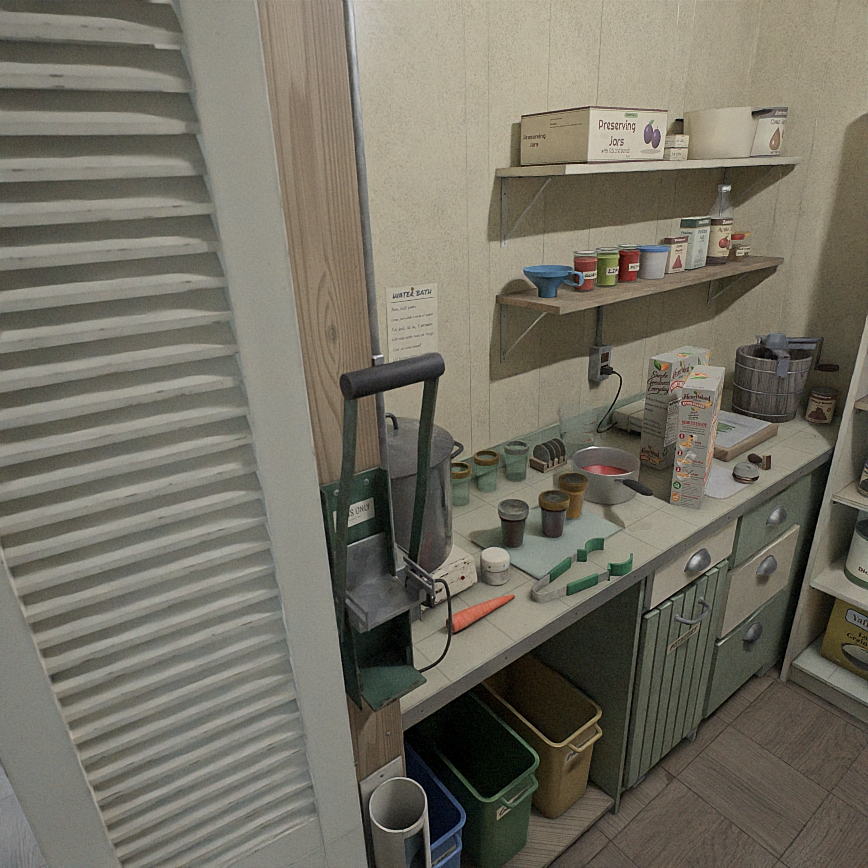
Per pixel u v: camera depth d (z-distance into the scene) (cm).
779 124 184.7
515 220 158.5
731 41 190.2
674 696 169.6
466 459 169.2
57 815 52.8
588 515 150.7
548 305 147.4
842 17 176.9
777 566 188.6
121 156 40.6
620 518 150.1
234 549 53.5
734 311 225.3
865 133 179.8
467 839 154.8
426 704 100.9
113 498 46.9
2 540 44.9
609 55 161.4
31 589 46.0
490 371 169.1
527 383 179.6
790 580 205.6
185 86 40.6
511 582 128.3
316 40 59.6
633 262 168.5
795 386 195.4
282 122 60.0
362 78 123.2
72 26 36.8
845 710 202.3
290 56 58.6
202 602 54.3
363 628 74.9
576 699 168.6
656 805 175.1
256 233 45.5
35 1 36.8
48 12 36.7
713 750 190.9
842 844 163.1
